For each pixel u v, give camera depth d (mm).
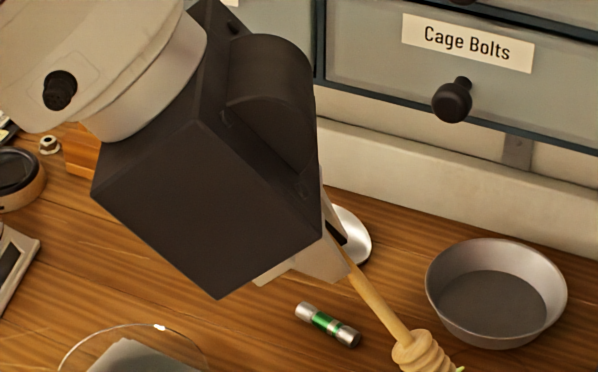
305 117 352
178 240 356
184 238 356
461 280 774
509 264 778
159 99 342
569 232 796
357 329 747
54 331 745
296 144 359
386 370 715
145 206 346
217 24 380
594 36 535
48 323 751
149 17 318
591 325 745
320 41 620
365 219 847
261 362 722
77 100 321
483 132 802
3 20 301
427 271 749
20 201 858
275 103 348
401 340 436
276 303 770
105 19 310
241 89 351
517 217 811
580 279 785
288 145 359
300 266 406
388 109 830
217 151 332
